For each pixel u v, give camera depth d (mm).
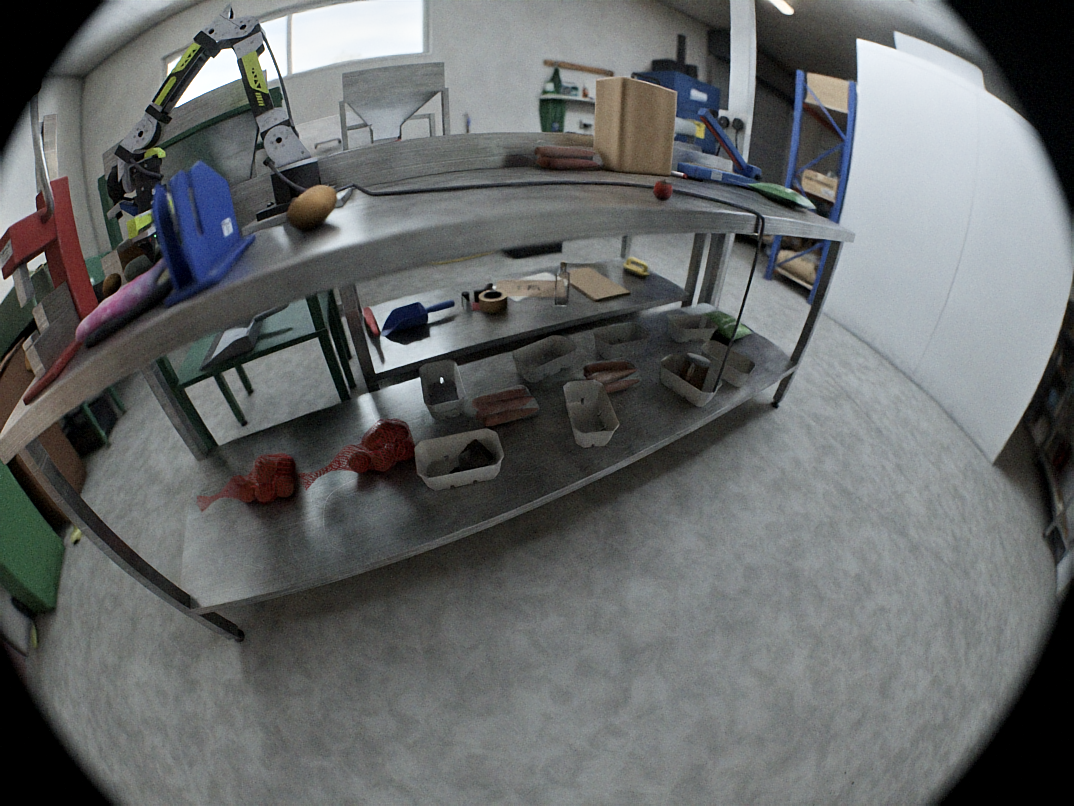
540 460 832
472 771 462
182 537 794
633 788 413
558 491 769
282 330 918
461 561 867
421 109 2301
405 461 826
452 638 709
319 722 496
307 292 288
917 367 1433
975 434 982
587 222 382
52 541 428
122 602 520
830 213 2532
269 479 680
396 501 739
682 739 489
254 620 659
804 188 1904
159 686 382
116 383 1515
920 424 1172
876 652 488
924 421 1187
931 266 1121
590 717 561
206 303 236
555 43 2271
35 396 125
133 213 299
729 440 1173
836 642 567
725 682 577
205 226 246
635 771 446
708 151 3045
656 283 1654
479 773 459
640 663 651
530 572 846
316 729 480
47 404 134
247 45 250
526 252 2547
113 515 762
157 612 563
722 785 369
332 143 1704
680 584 796
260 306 270
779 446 1138
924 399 1338
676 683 600
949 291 1048
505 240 354
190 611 457
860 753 268
